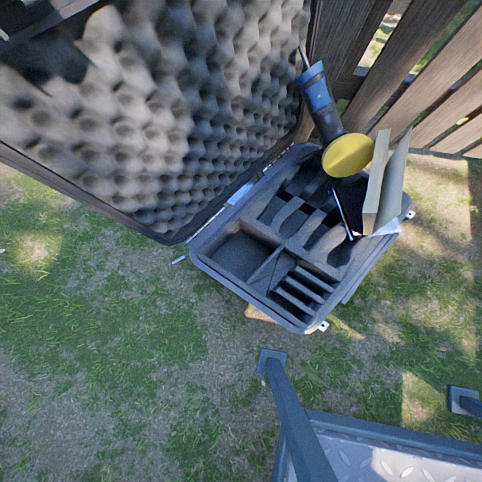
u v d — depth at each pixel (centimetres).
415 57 42.7
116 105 20.0
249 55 29.1
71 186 21.2
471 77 44.6
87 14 15.2
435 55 42.1
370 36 41.9
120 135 22.8
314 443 25.1
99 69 17.3
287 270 48.3
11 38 13.0
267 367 49.2
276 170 51.2
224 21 23.0
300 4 27.8
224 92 29.2
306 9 29.8
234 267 54.8
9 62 14.3
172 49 20.7
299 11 28.7
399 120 57.5
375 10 38.1
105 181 24.4
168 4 18.4
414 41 40.2
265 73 32.4
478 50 39.7
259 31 27.7
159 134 25.9
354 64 47.4
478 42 38.5
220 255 55.7
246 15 24.9
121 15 17.3
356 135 37.4
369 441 28.5
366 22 39.9
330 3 34.6
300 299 51.7
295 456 24.4
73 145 19.3
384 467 27.1
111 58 17.6
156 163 27.9
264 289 47.1
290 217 53.1
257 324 55.2
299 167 50.5
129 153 24.7
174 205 38.2
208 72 25.4
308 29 32.8
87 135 20.2
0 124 15.3
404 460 27.3
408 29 38.7
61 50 15.0
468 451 29.4
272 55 30.7
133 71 19.6
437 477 26.8
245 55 27.2
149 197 31.3
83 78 18.0
